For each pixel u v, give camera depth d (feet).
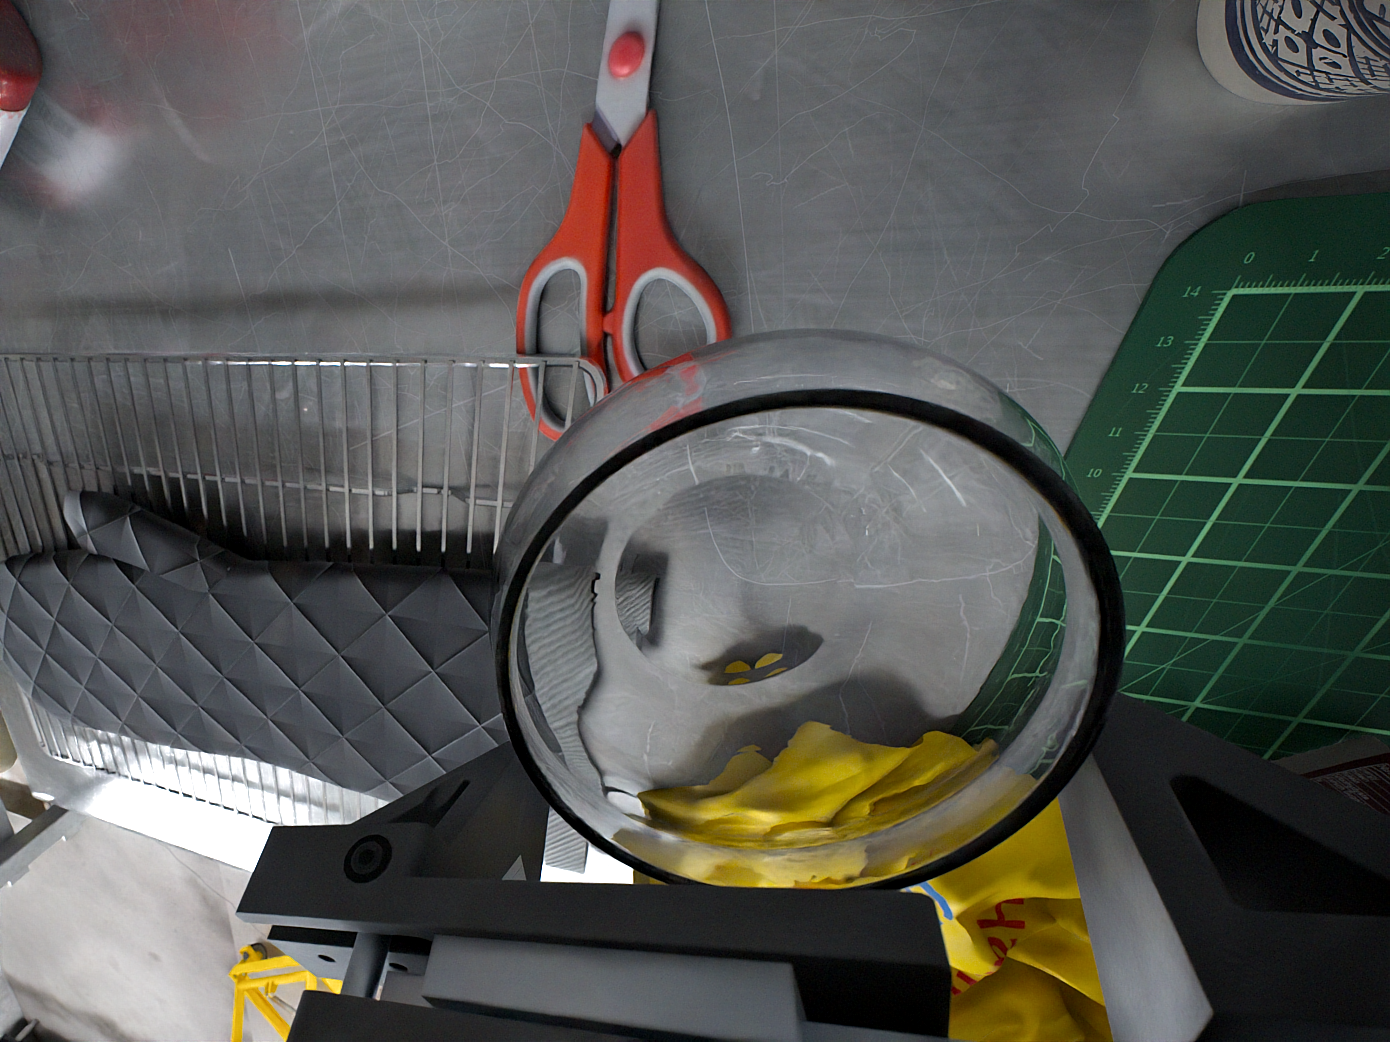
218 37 0.883
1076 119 0.620
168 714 1.405
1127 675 0.794
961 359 0.730
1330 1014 0.202
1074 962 0.878
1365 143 0.563
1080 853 0.310
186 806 1.778
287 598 1.125
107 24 0.932
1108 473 0.717
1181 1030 0.238
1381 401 0.618
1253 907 0.266
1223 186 0.603
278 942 0.369
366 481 1.101
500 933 0.268
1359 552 0.668
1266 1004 0.210
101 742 1.803
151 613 1.272
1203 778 0.256
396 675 1.101
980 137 0.649
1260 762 0.251
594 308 0.822
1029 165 0.645
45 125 1.040
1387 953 0.204
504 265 0.870
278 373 1.075
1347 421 0.632
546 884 0.270
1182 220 0.622
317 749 1.265
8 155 1.091
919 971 0.197
